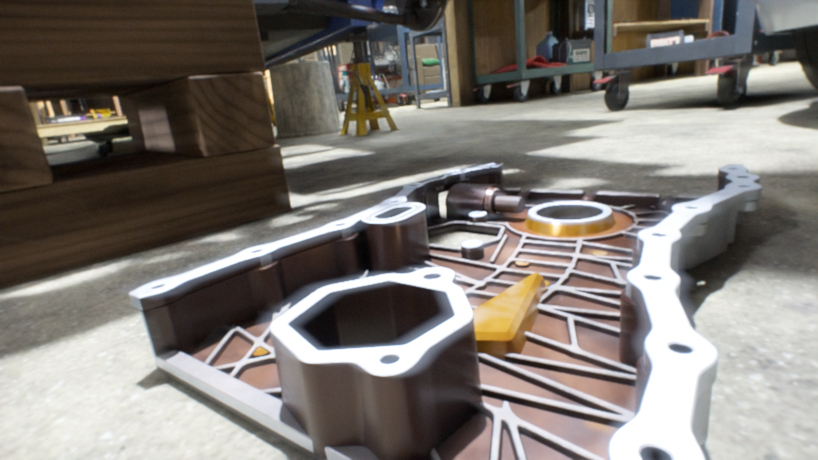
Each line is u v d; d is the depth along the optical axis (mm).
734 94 1230
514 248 376
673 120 1139
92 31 450
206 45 520
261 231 537
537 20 3290
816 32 1032
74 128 4507
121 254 494
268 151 587
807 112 1018
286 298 313
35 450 209
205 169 539
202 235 548
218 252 474
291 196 722
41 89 471
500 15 3123
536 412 189
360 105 1726
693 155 694
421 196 450
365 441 171
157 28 486
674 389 131
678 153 722
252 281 294
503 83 3249
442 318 217
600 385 201
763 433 174
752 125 921
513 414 184
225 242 508
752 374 206
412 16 1265
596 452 166
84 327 332
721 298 274
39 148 428
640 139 901
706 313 260
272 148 590
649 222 398
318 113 1996
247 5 544
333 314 227
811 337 228
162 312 253
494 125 1529
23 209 434
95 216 473
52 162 2117
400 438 160
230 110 538
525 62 2699
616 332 236
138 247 504
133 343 299
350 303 229
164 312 253
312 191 743
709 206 289
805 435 171
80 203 463
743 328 242
